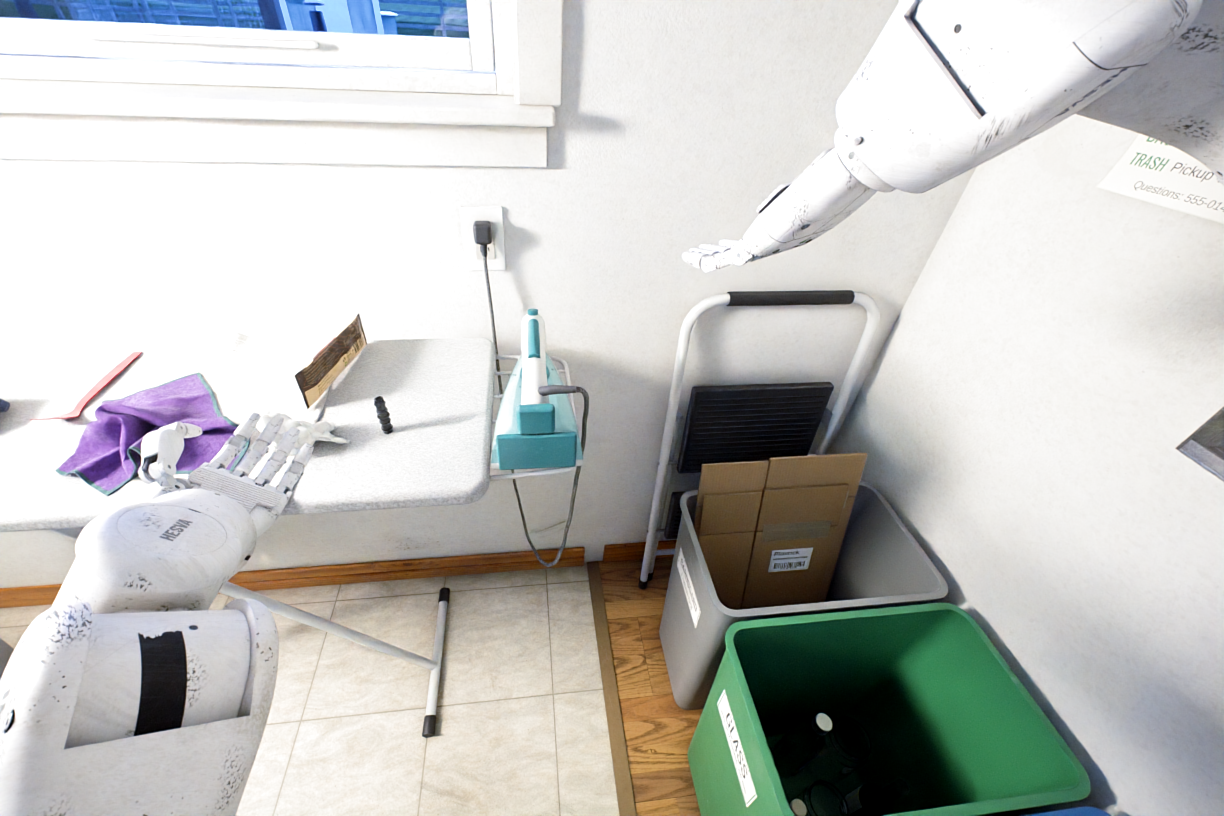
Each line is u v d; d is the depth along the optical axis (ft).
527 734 3.835
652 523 4.272
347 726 3.824
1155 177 2.015
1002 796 2.598
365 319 3.004
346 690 4.020
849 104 0.921
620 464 4.126
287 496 1.540
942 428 3.114
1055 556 2.468
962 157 0.838
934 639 3.008
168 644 0.783
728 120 2.511
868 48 2.374
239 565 1.216
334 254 2.728
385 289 2.893
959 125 0.796
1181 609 1.994
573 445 2.063
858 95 0.905
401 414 2.348
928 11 0.782
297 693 3.987
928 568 3.068
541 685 4.113
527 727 3.872
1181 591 1.992
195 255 2.648
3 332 2.805
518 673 4.178
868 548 3.590
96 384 2.390
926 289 3.197
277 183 2.467
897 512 3.526
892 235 3.034
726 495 3.403
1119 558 2.198
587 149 2.525
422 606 4.596
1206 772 1.937
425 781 3.579
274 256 2.698
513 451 2.053
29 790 0.611
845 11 2.268
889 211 2.929
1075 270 2.330
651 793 3.582
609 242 2.860
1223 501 1.861
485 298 3.002
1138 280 2.093
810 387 3.597
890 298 3.337
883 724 3.456
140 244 2.581
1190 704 1.977
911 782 3.213
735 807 2.747
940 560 3.168
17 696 0.660
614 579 4.896
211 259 2.671
